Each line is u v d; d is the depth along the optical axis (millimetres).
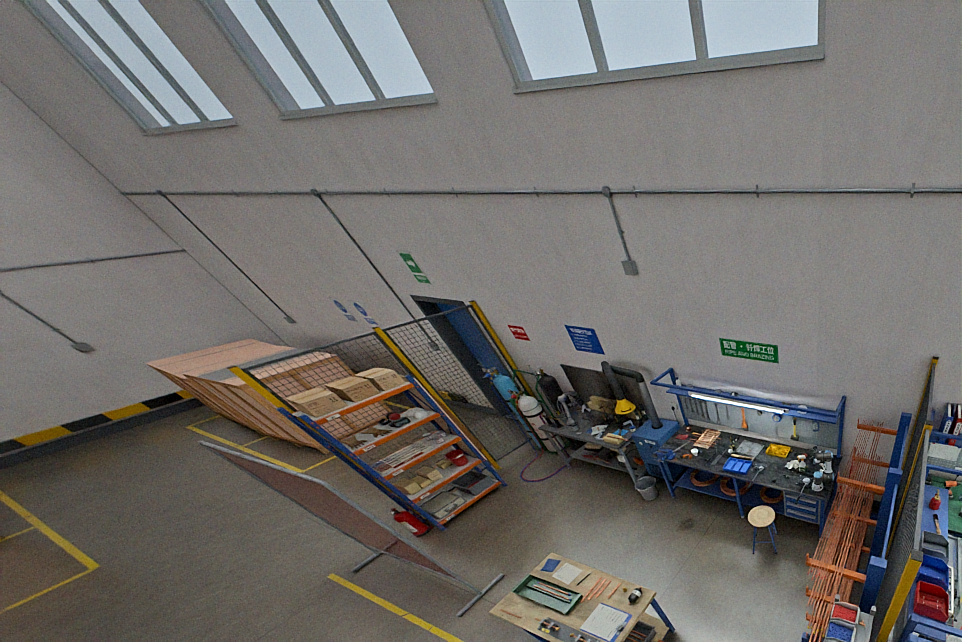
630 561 3910
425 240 4087
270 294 6319
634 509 4518
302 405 3120
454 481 4618
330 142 3628
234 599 3626
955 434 3046
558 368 4825
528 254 3701
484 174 3260
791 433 4032
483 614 3461
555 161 2952
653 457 4519
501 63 2608
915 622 1755
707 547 4041
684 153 2583
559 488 4844
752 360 3606
